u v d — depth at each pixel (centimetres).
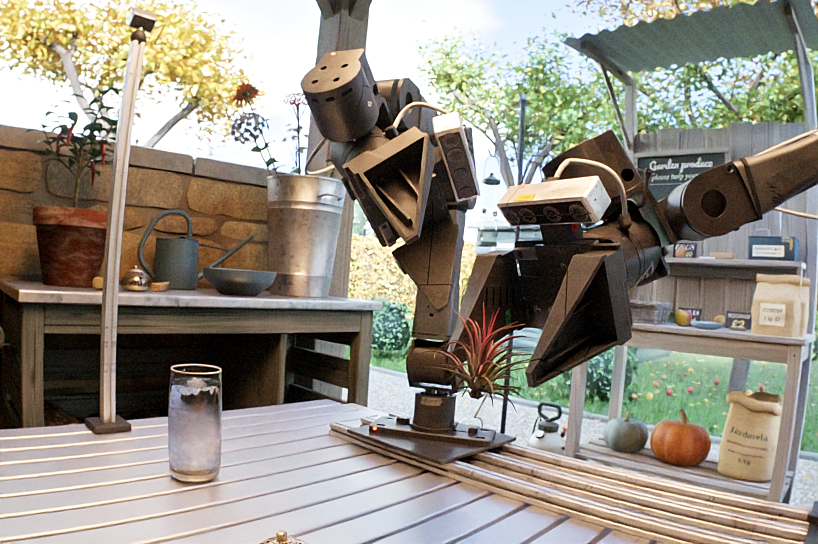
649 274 46.9
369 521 57.8
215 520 54.1
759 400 185.1
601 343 37.9
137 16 78.3
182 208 160.3
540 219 42.6
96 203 141.9
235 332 126.8
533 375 35.5
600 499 65.4
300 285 152.5
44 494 52.9
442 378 81.1
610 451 214.2
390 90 59.0
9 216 125.4
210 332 122.3
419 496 67.3
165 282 137.3
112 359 80.1
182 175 159.6
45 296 94.6
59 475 58.9
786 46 190.7
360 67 49.2
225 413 98.2
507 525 58.4
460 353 42.6
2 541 41.6
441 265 51.4
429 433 82.4
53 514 48.8
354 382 154.3
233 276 129.6
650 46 211.5
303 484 67.6
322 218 152.9
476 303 43.4
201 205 163.9
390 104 59.1
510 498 66.6
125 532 48.2
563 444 249.1
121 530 48.4
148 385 154.8
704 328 181.6
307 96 49.4
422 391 86.8
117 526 49.1
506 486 67.1
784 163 42.7
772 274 193.6
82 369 137.1
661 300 228.8
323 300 141.5
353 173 45.0
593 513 59.2
